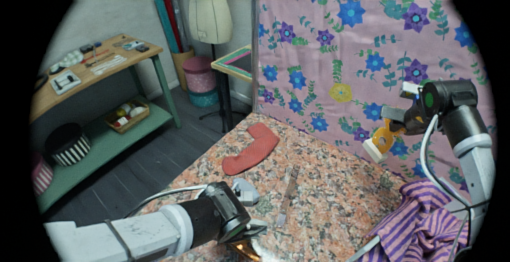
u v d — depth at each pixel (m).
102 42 1.490
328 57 0.581
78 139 1.342
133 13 1.632
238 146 0.759
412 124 0.387
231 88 2.209
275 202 0.608
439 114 0.278
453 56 0.397
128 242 0.164
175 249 0.207
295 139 0.792
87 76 1.105
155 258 0.186
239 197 0.425
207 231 0.231
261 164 0.704
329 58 0.581
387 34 0.458
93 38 1.460
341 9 0.483
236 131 0.814
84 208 1.308
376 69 0.524
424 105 0.313
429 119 0.330
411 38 0.432
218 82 1.732
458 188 0.565
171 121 1.967
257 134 0.793
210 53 2.075
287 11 0.564
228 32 1.349
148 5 1.704
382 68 0.513
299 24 0.569
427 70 0.451
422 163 0.280
